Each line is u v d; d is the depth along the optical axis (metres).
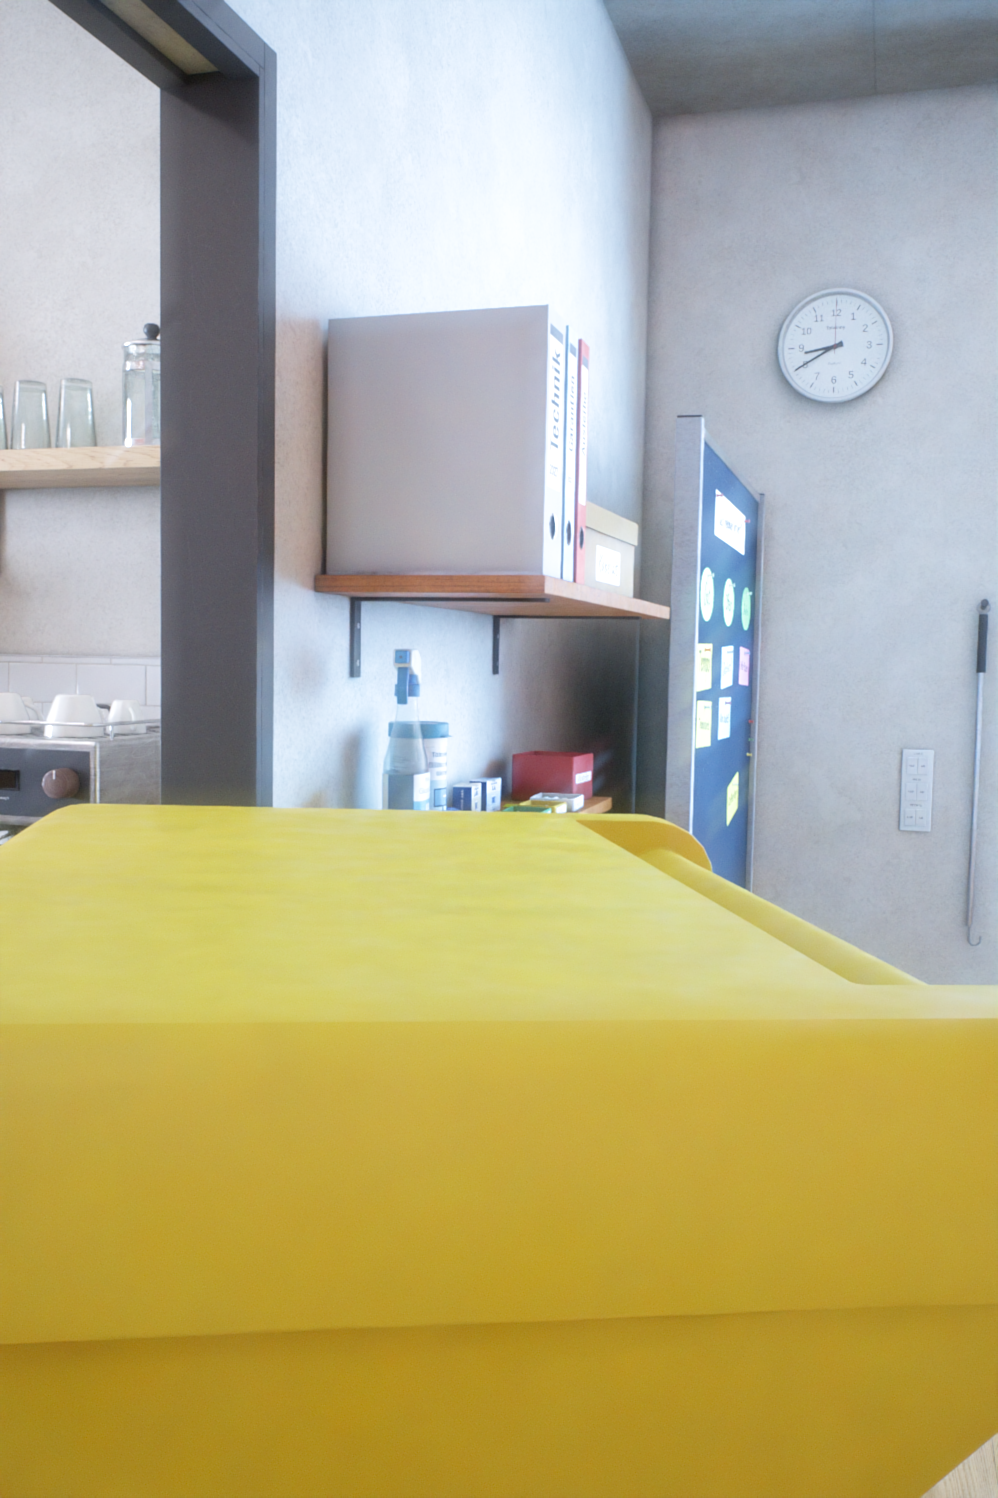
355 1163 0.553
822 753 3.654
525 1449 0.591
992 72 3.352
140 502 2.418
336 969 0.649
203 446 1.479
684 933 0.769
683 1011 0.595
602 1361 0.594
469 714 2.275
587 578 1.880
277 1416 0.573
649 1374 0.598
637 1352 0.596
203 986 0.606
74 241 2.421
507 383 1.567
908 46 3.220
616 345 3.320
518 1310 0.569
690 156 3.647
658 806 3.797
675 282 3.682
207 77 1.447
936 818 3.578
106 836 1.076
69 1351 0.556
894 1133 0.590
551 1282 0.571
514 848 1.096
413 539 1.617
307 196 1.582
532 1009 0.588
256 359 1.453
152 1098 0.538
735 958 0.708
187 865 0.946
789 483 3.630
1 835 1.979
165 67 1.411
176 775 1.517
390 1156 0.555
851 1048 0.588
